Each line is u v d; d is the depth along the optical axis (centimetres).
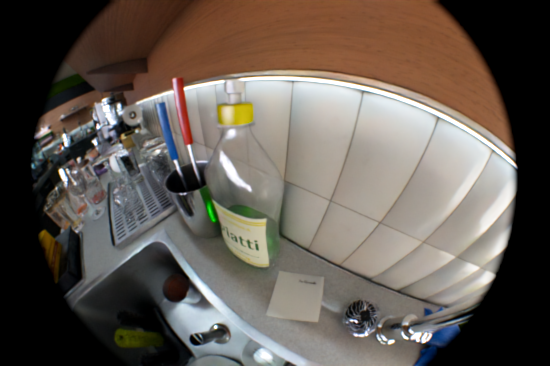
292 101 14.9
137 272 21.8
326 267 23.8
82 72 12.8
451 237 8.4
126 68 26.3
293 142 17.0
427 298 12.7
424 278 12.6
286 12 8.2
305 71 10.3
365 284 19.9
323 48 8.9
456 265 8.0
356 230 17.2
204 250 25.7
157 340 15.6
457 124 5.2
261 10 8.9
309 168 17.3
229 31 12.1
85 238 18.3
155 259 26.3
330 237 20.9
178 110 15.8
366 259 18.3
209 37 14.0
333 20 6.9
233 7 9.8
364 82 8.2
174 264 31.8
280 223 28.2
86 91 140.5
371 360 8.0
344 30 7.1
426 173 9.1
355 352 10.0
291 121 16.2
